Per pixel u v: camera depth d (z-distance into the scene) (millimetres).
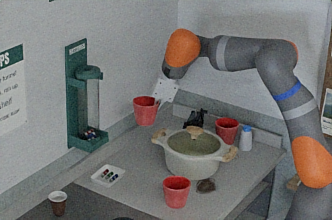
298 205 2472
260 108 2978
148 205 2519
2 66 2135
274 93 2337
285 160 3004
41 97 2364
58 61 2391
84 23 2460
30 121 2348
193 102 3175
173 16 3011
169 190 2457
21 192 2411
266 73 2296
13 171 2339
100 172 2704
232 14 2881
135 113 2693
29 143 2376
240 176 2735
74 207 2483
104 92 2704
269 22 2795
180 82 3174
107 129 2801
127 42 2747
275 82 2300
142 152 2883
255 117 3011
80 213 2450
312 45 2722
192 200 2562
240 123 3039
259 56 2313
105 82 2691
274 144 2963
